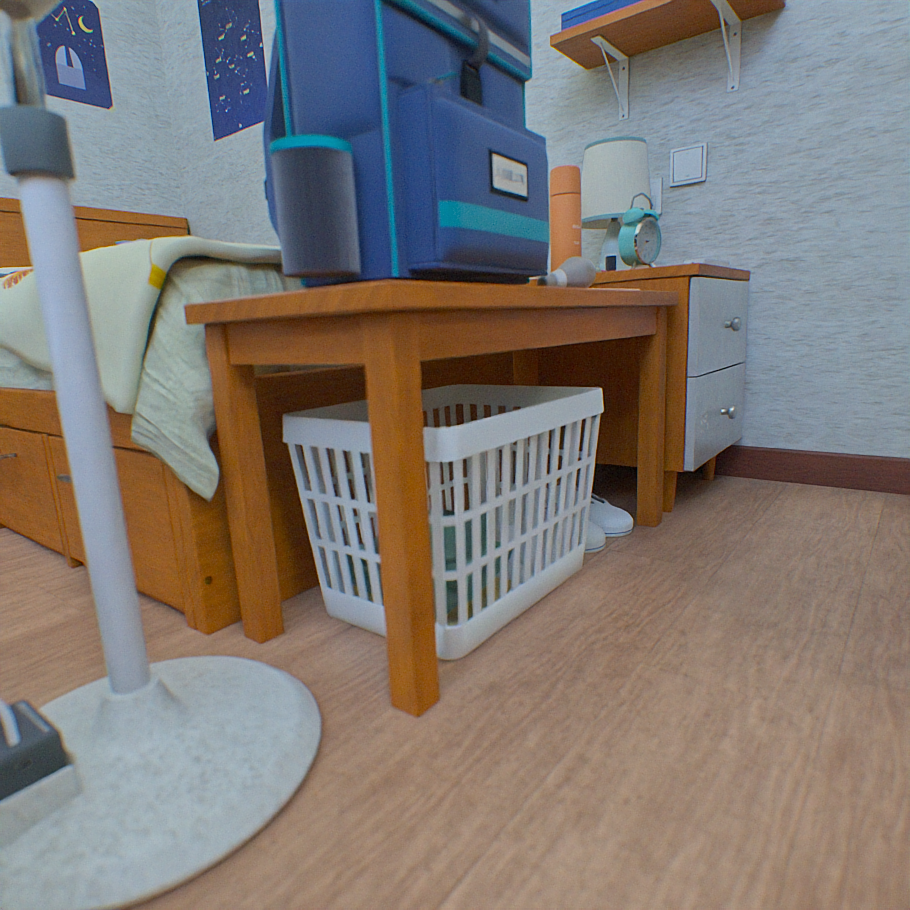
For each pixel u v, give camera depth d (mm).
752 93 1363
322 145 601
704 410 1224
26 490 1202
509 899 440
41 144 462
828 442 1404
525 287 711
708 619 828
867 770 545
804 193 1340
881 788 524
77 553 1095
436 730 628
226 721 590
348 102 636
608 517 1160
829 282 1343
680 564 1014
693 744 589
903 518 1178
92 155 2508
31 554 1218
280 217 627
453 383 1233
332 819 520
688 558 1037
